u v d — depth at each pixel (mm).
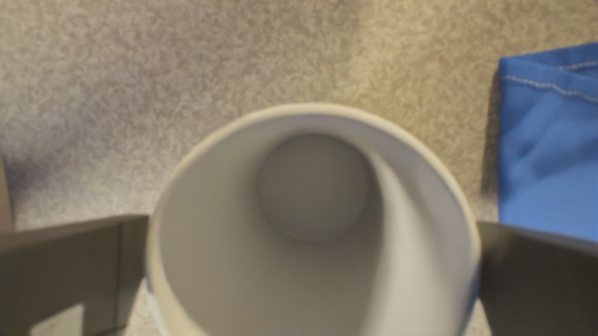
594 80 197
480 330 218
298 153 203
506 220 197
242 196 177
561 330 70
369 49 201
